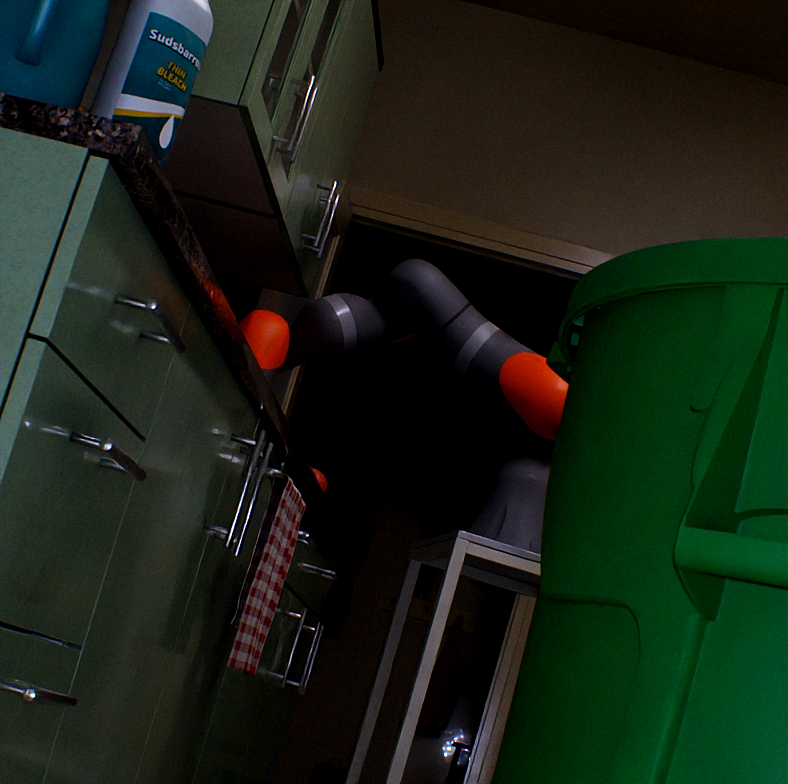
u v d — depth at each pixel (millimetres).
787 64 5335
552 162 5463
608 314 1300
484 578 3837
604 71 5527
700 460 1065
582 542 1220
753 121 5467
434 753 7065
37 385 1348
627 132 5476
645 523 1163
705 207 5408
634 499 1180
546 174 5454
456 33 5578
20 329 1343
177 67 1582
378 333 3759
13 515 1374
